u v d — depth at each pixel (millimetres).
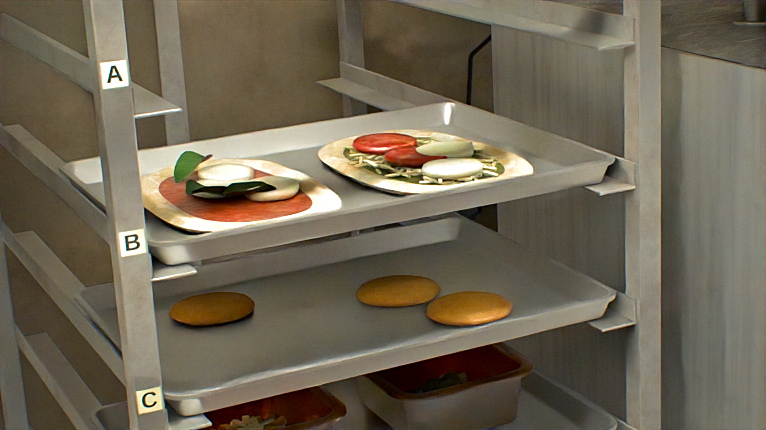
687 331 1450
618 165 1379
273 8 1989
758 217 1319
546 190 1348
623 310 1414
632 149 1358
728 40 1414
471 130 1597
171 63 1832
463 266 1583
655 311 1402
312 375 1280
